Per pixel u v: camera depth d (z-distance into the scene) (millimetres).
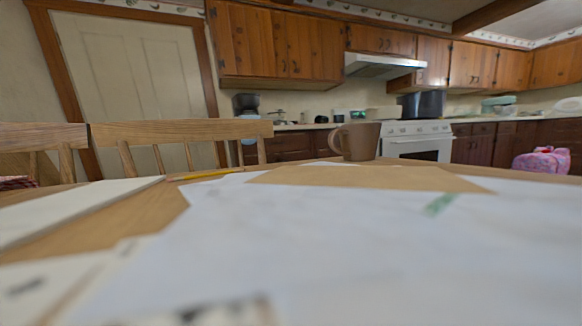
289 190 193
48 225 132
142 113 1419
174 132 555
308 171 280
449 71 1962
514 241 88
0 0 978
